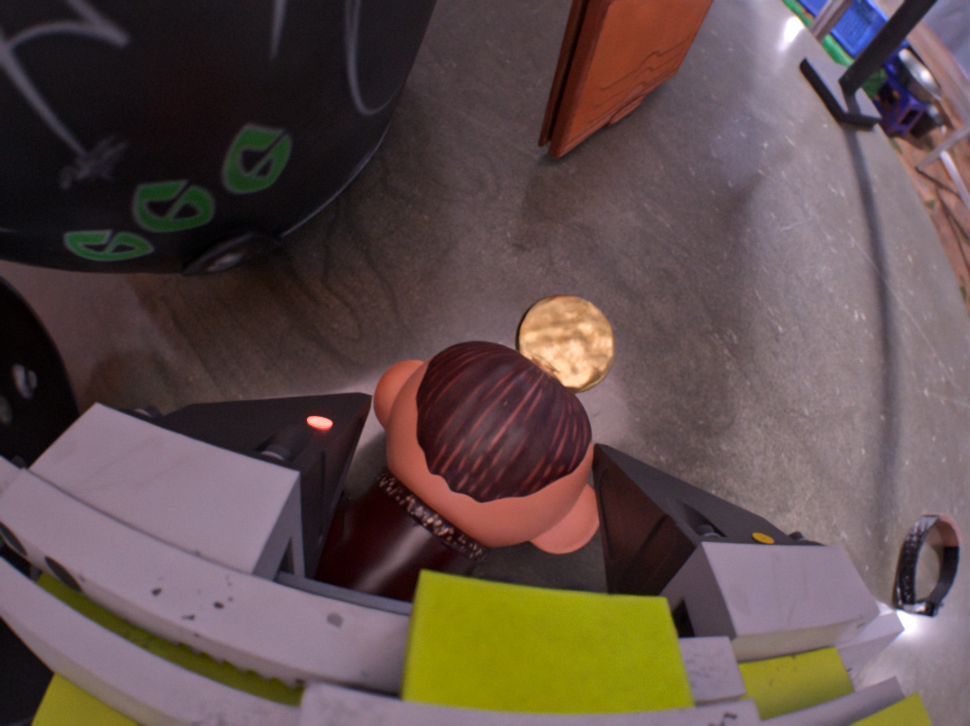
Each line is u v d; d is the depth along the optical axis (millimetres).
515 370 116
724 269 196
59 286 166
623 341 182
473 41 220
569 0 239
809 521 170
